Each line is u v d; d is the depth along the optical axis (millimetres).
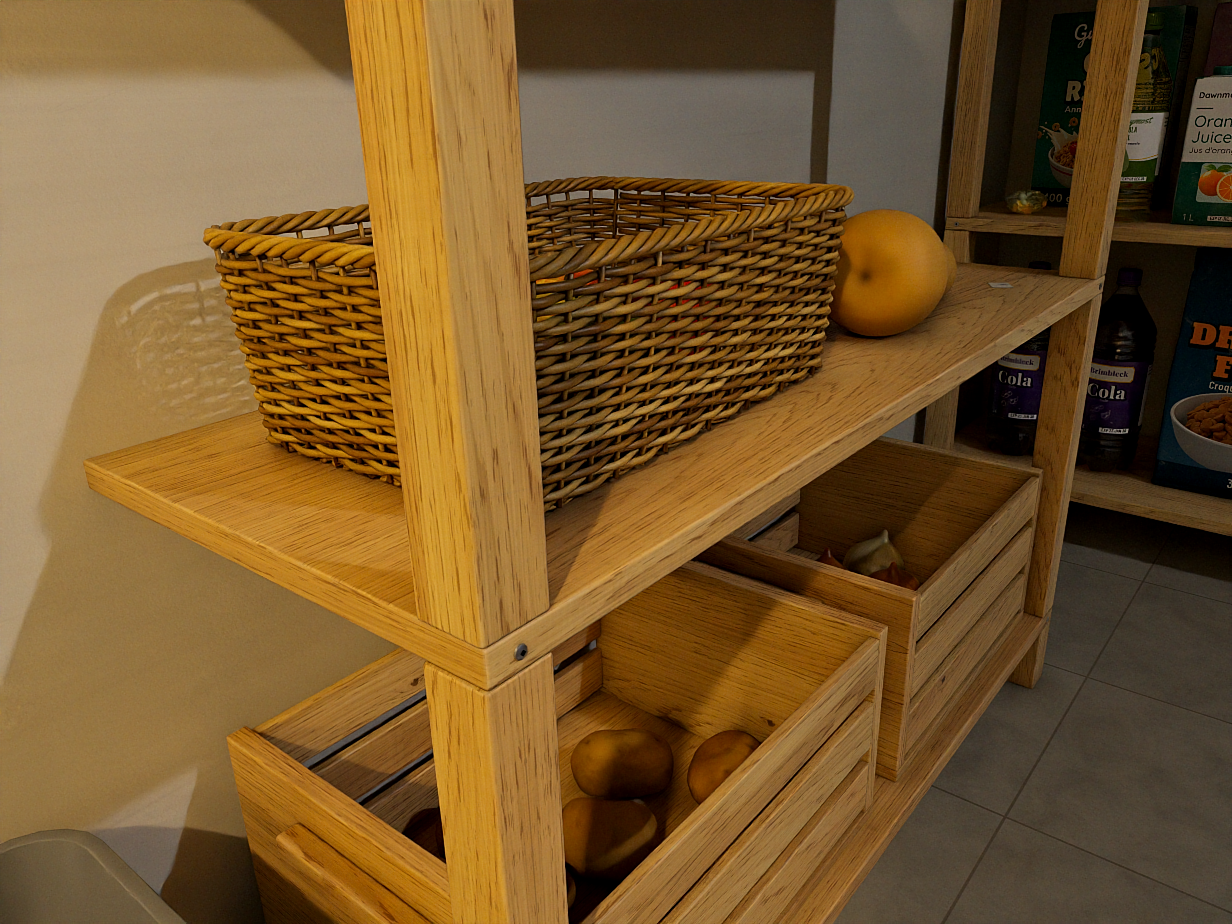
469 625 350
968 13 1356
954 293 927
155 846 642
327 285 458
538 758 391
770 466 515
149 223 554
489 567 343
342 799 582
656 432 515
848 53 1159
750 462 521
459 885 414
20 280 508
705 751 817
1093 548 1496
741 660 844
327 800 582
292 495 493
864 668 731
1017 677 1159
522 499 349
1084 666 1196
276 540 443
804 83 1093
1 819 559
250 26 576
